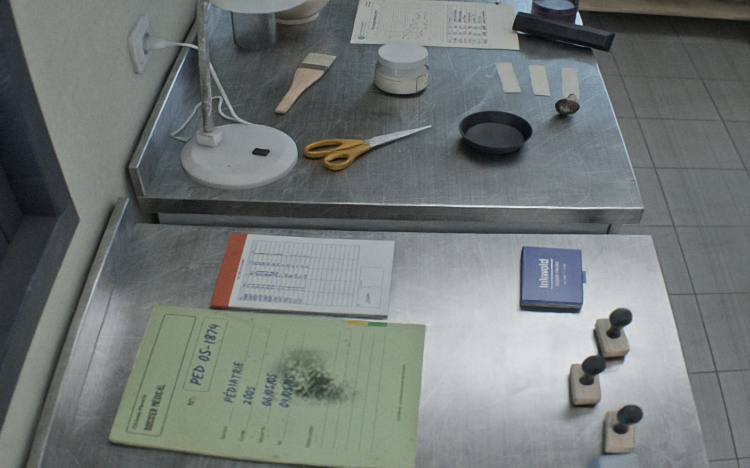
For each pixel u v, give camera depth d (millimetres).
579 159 1328
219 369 959
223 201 1232
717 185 2596
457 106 1442
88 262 1047
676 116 2911
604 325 1016
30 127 821
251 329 1014
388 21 1685
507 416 923
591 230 1283
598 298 1082
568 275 1096
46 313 897
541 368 984
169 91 1348
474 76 1523
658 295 1085
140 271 1102
